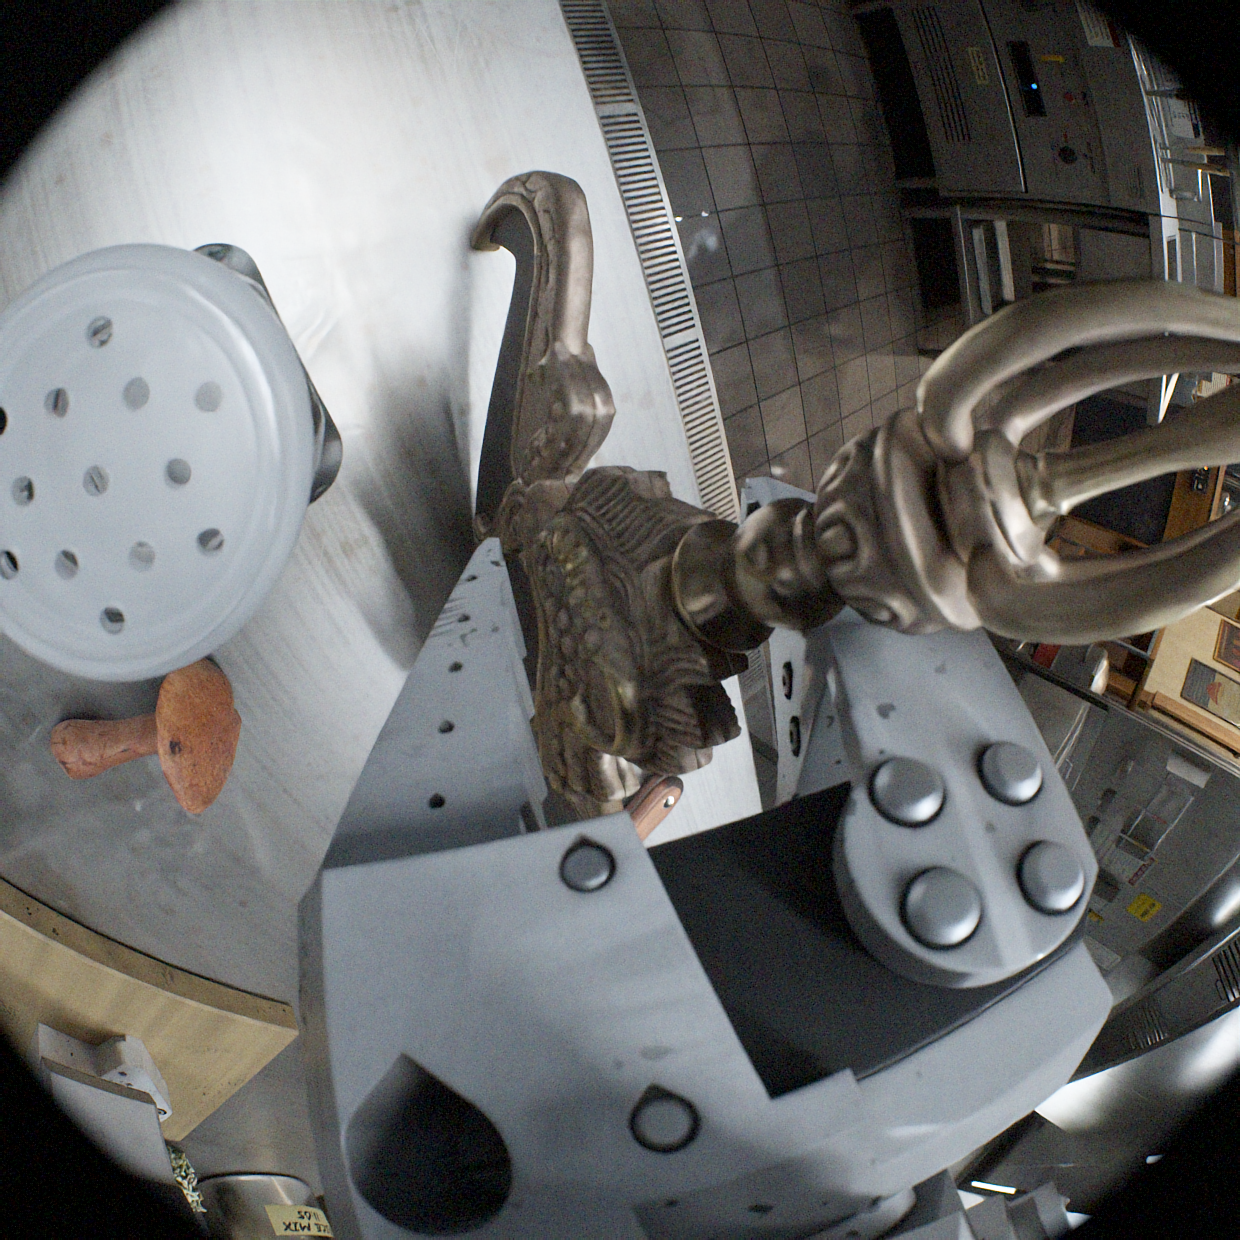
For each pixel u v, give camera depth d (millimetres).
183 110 66
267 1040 152
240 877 146
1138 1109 1134
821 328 1296
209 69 63
